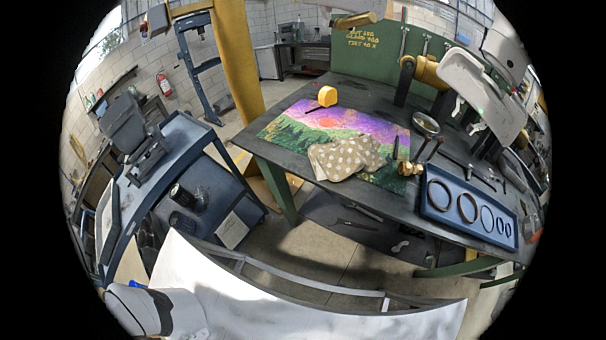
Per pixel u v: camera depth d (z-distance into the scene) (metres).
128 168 0.244
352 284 0.687
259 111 0.772
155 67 1.098
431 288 0.513
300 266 0.798
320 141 0.343
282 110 0.454
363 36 0.489
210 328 0.133
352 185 0.263
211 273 0.240
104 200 0.199
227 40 0.432
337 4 0.158
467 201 0.193
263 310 0.194
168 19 0.171
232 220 0.881
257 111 0.761
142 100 0.883
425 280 0.575
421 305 0.237
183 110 1.914
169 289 0.153
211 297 0.197
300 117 0.415
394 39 0.422
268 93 2.517
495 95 0.071
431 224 0.190
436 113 0.372
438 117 0.361
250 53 0.543
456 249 0.517
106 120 0.123
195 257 0.261
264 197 1.130
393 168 0.278
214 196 0.651
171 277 0.204
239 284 0.232
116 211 0.195
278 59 2.514
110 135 0.153
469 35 0.622
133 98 0.211
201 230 0.529
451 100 0.292
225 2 0.291
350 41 0.540
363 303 0.585
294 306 0.204
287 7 1.953
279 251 0.869
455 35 0.827
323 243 0.894
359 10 0.172
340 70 0.688
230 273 0.250
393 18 1.333
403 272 0.670
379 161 0.281
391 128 0.368
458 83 0.126
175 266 0.230
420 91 0.519
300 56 2.818
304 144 0.339
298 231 0.961
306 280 0.637
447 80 0.142
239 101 0.685
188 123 0.513
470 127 0.145
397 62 0.495
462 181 0.215
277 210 1.054
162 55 1.095
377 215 0.804
